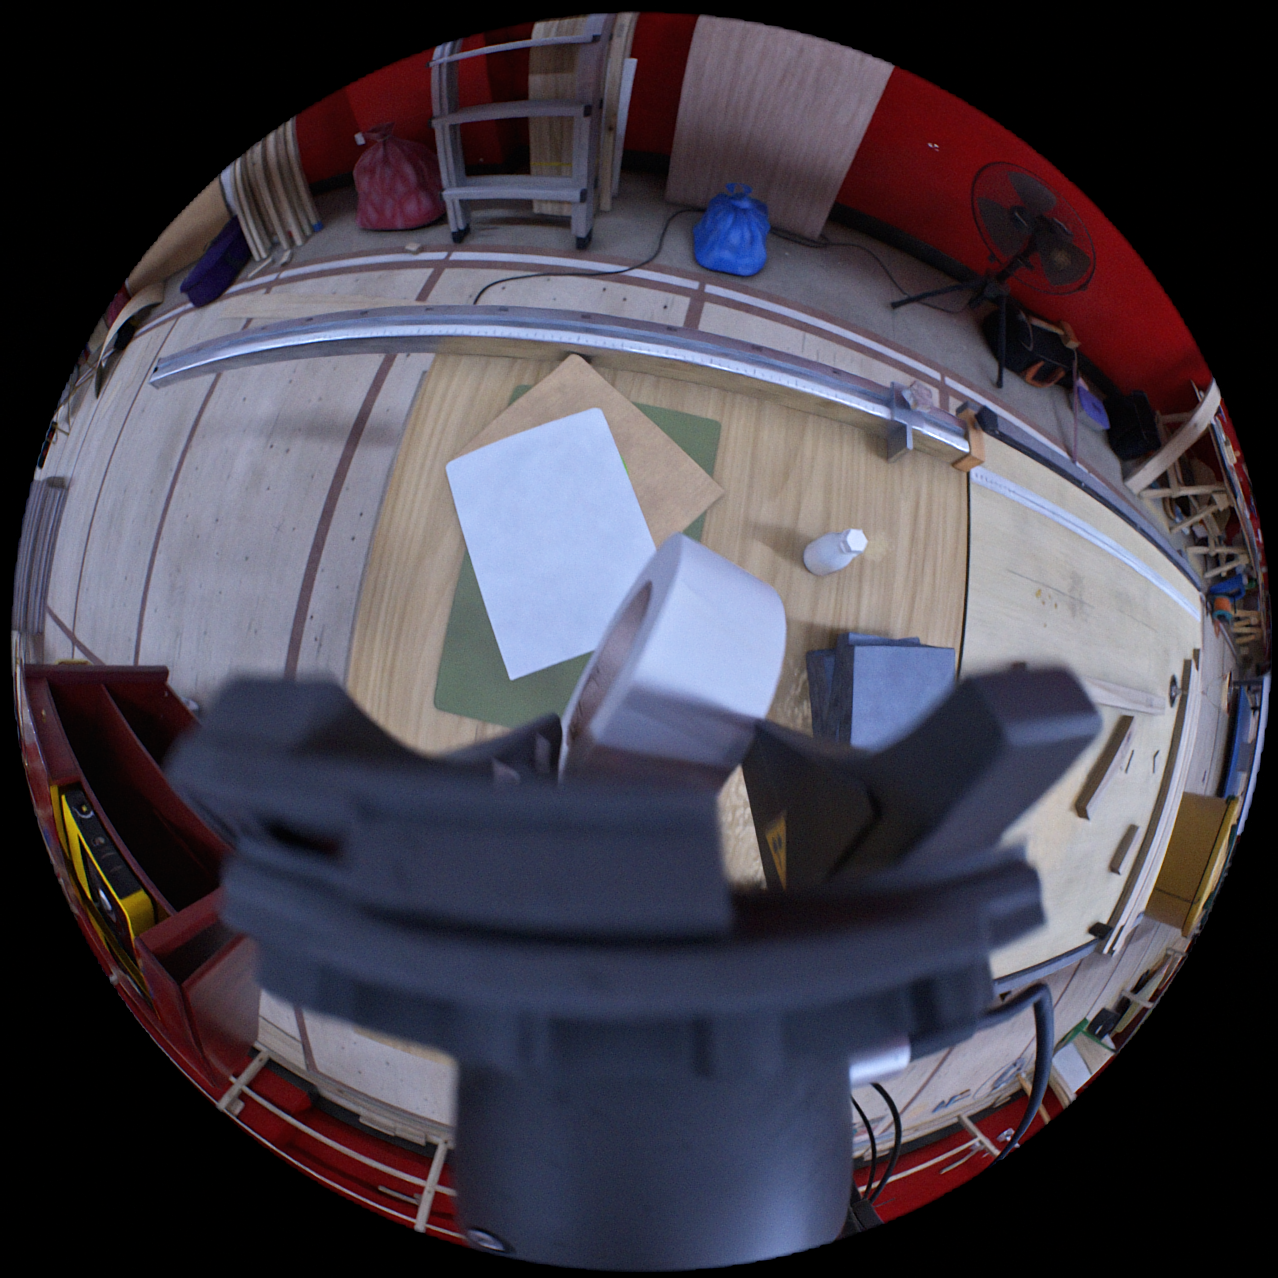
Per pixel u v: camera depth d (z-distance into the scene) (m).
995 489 0.526
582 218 1.102
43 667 0.390
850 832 0.069
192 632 1.127
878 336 1.295
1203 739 1.409
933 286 1.333
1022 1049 1.256
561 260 1.240
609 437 0.490
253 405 1.163
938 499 0.519
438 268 1.217
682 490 0.494
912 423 0.466
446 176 0.909
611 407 0.493
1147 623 0.549
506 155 1.116
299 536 1.165
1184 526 1.258
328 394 1.183
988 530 0.523
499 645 0.477
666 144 1.111
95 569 1.080
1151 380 1.016
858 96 0.547
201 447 1.144
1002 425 0.529
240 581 1.147
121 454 1.102
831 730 0.435
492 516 0.481
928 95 0.357
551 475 0.485
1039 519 0.532
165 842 0.666
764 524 0.503
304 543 1.166
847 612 0.506
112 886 0.316
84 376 1.009
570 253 1.243
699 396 0.505
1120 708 0.535
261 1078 0.843
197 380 1.145
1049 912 0.516
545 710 0.479
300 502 1.168
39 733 0.283
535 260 1.236
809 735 0.107
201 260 0.879
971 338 1.331
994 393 1.324
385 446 1.190
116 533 1.098
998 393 1.325
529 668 0.478
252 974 0.548
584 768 0.131
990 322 1.251
